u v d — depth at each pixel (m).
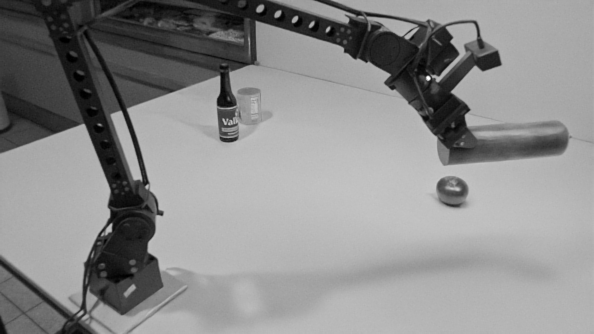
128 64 2.816
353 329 0.795
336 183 1.214
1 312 2.033
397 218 1.079
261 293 0.868
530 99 1.492
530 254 0.969
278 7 0.678
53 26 0.619
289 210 1.105
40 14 3.172
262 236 1.018
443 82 0.782
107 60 2.929
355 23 0.732
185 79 2.561
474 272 0.921
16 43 3.553
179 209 1.106
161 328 0.795
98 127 0.726
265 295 0.864
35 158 1.324
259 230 1.037
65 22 0.622
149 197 0.797
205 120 1.564
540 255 0.967
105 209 1.104
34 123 3.796
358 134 1.475
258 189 1.186
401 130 1.503
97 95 0.674
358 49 0.735
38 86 3.605
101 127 0.727
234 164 1.300
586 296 0.865
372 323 0.807
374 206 1.122
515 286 0.887
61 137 1.444
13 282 2.196
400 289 0.879
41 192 1.168
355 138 1.449
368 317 0.819
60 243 0.992
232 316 0.819
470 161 0.809
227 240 1.005
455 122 0.847
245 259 0.952
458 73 0.772
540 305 0.845
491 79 1.540
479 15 1.487
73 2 0.592
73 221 1.062
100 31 2.826
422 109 0.787
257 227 1.046
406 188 1.194
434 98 0.778
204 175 1.246
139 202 0.767
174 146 1.394
